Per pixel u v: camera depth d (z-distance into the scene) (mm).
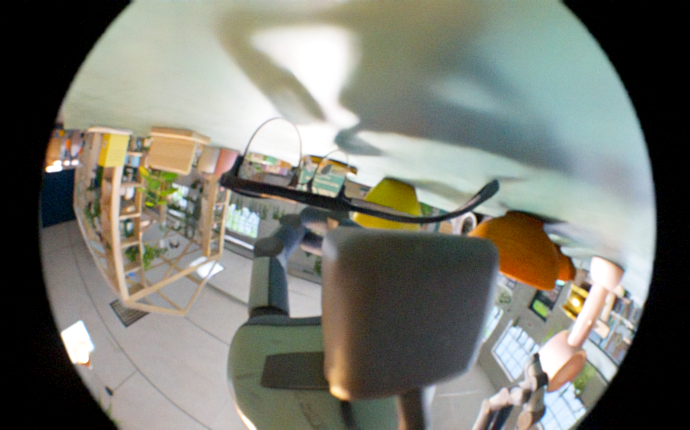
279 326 66
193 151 218
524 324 3941
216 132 197
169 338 2969
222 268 7463
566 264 175
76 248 2036
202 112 104
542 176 52
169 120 134
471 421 2484
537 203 87
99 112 53
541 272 100
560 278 172
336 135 119
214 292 5683
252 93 68
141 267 1544
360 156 171
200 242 3537
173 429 879
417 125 66
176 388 1864
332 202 78
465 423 2469
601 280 80
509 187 89
